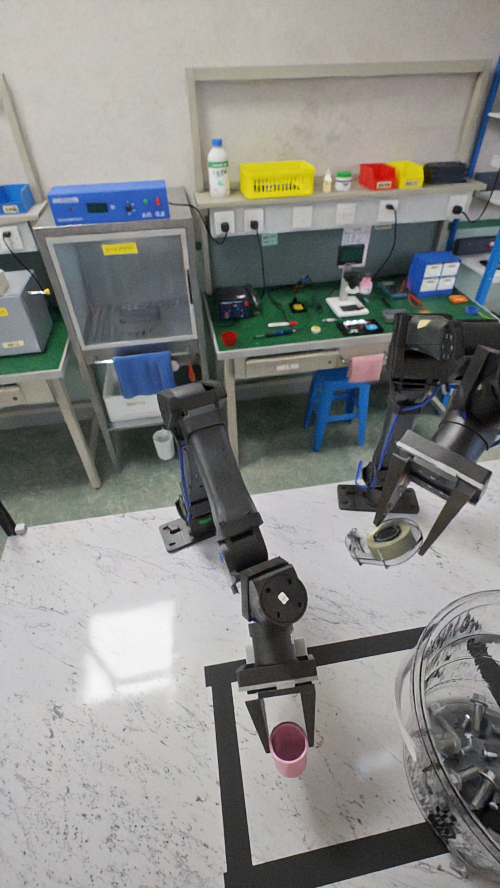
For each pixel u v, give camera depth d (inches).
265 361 72.05
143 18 60.70
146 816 23.61
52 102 64.93
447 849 22.38
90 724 26.96
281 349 71.52
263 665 21.09
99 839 22.95
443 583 33.65
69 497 86.11
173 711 27.40
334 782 24.55
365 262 90.06
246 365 71.90
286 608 19.40
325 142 74.78
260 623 21.64
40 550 36.70
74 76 63.44
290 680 20.47
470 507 39.23
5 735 26.61
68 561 35.83
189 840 22.85
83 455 80.86
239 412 105.73
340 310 78.68
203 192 74.73
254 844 22.68
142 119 68.20
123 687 28.52
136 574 34.79
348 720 26.83
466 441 18.57
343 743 25.94
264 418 103.77
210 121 69.92
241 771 25.01
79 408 102.32
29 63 61.68
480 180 79.61
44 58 61.61
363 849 22.45
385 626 31.21
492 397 16.69
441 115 75.17
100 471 91.42
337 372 86.18
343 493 40.26
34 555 36.34
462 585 33.49
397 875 21.72
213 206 69.80
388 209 74.14
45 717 27.30
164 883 21.67
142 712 27.40
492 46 69.94
